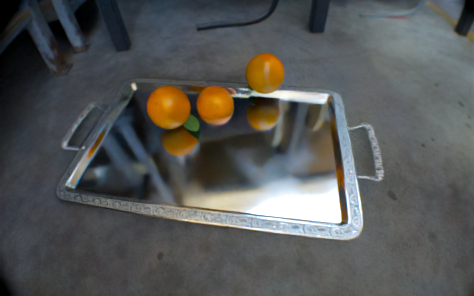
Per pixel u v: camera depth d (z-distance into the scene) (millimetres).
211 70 585
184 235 336
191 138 448
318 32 694
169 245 328
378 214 347
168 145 439
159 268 309
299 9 813
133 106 510
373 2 875
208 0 890
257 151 425
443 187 369
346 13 795
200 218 338
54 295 283
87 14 890
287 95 509
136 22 792
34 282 291
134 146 440
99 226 346
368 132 424
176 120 419
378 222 339
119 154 429
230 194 374
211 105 464
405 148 422
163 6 873
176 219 338
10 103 549
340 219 344
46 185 391
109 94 542
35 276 297
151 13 835
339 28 718
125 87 533
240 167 405
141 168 408
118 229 343
